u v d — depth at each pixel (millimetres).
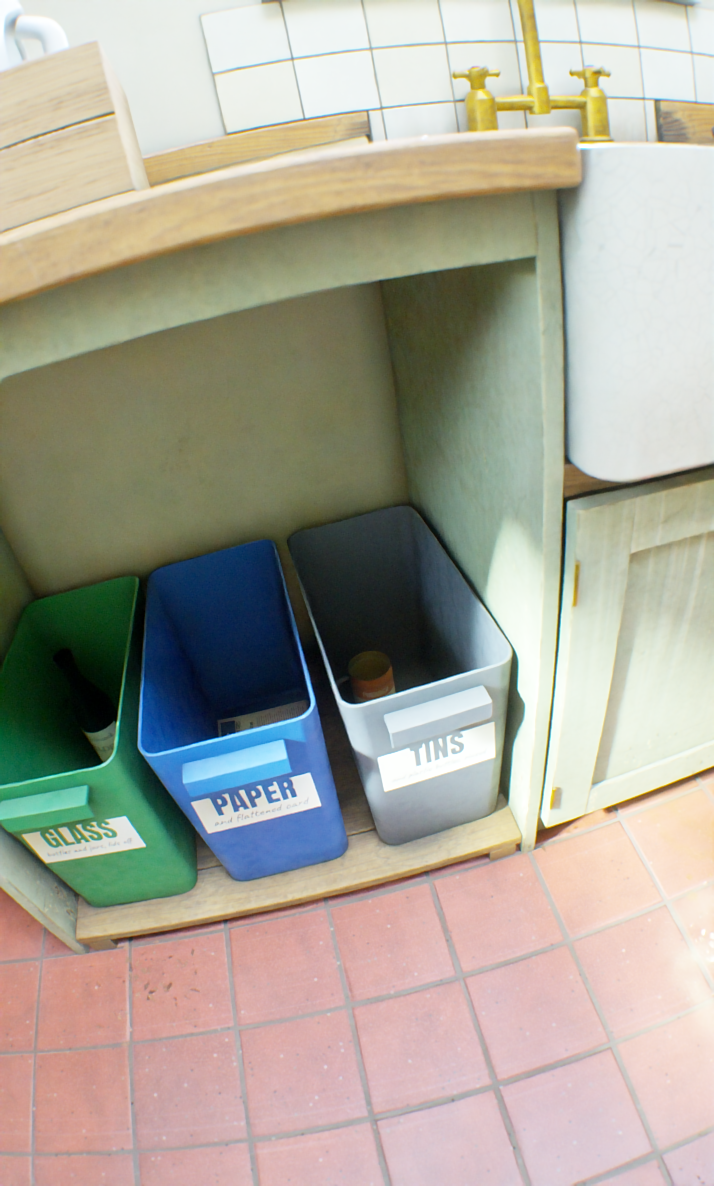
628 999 681
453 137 314
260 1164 595
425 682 1136
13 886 725
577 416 469
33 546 1017
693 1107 547
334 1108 645
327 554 1028
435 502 914
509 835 867
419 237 382
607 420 443
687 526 546
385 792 793
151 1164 602
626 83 716
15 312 361
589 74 662
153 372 892
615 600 583
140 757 772
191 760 688
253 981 801
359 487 1071
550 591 587
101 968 840
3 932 904
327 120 707
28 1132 635
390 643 1159
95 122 407
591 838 883
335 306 883
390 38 656
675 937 729
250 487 1034
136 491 999
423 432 871
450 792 830
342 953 817
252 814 768
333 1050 707
